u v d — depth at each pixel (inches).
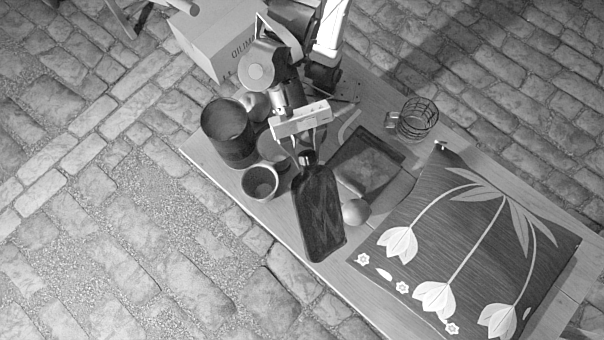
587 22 77.89
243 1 70.57
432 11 79.69
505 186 39.66
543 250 34.55
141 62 77.42
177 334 62.05
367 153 40.71
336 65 37.72
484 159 40.59
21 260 66.15
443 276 33.69
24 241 67.07
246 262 65.23
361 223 37.31
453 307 33.22
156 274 64.96
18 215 68.60
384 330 35.81
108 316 63.04
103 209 68.57
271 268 64.76
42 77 76.99
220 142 33.72
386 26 78.71
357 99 42.51
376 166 40.24
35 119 74.26
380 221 38.87
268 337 61.63
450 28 78.11
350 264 36.29
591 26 77.49
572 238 36.07
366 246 36.33
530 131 71.03
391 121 42.14
